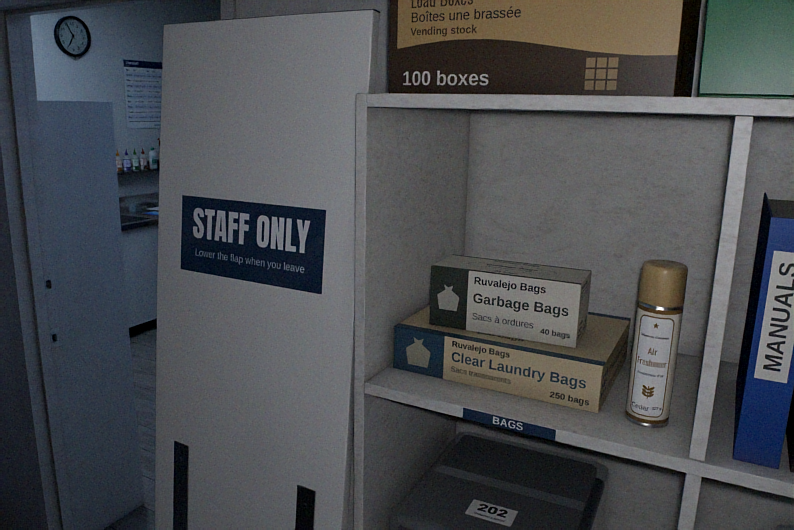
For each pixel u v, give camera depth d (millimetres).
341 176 961
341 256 973
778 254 699
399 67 905
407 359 1012
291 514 1067
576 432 827
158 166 5764
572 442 829
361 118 886
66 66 4852
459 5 846
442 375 987
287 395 1047
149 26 5479
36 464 2214
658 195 1077
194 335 1134
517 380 929
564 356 896
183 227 1123
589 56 781
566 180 1146
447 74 873
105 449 2684
